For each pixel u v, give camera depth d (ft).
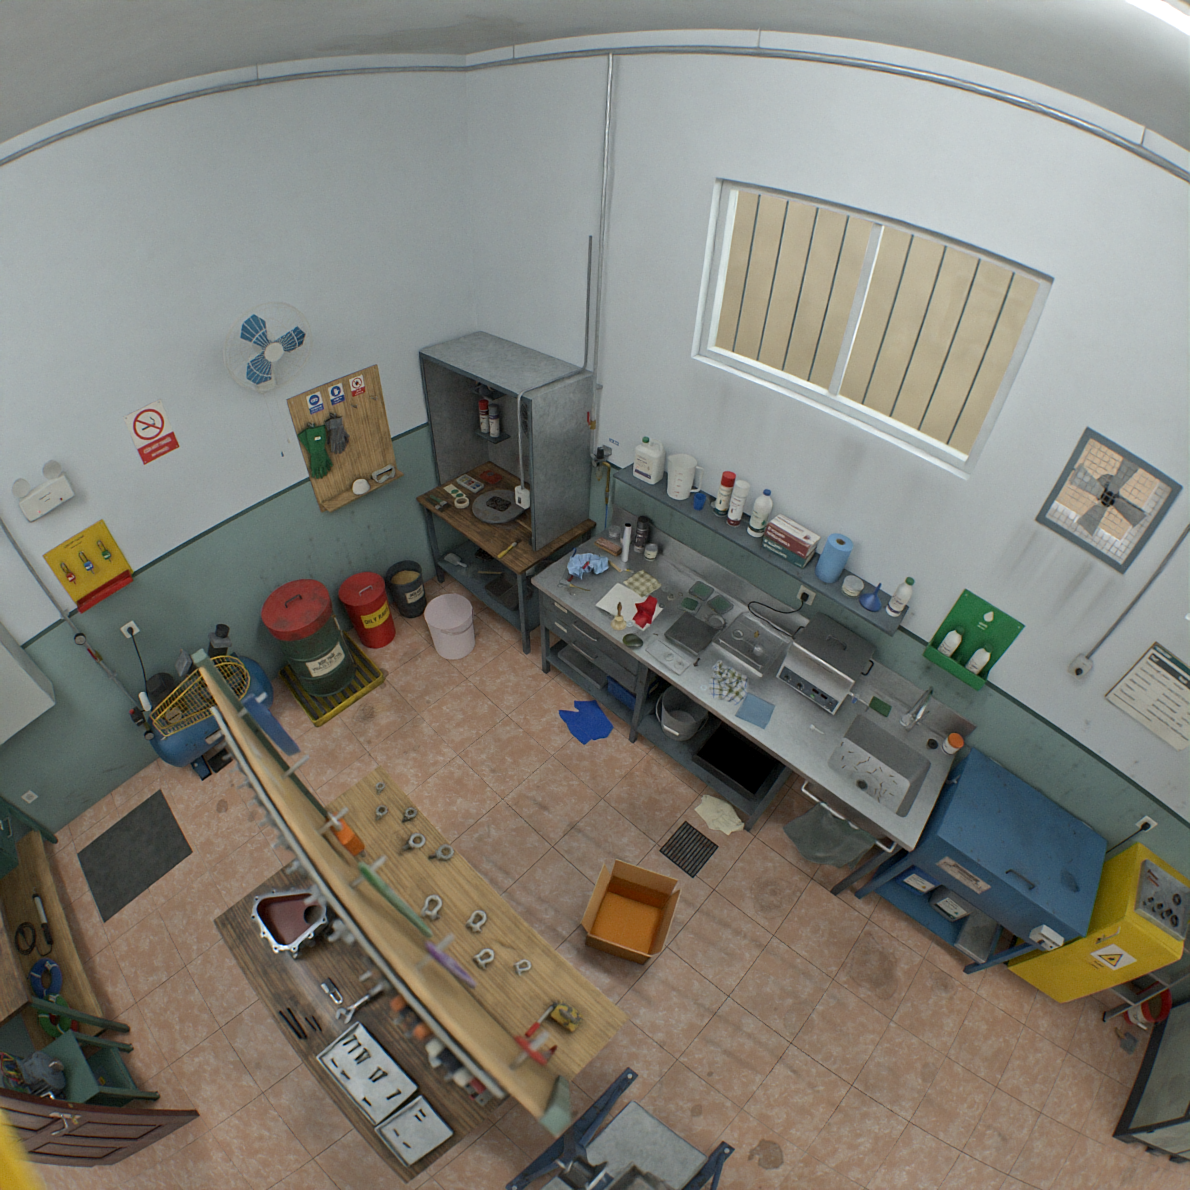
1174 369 3.482
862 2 2.624
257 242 6.660
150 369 6.463
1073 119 2.806
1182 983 5.476
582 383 9.165
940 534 6.486
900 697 8.178
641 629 9.208
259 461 8.744
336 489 10.280
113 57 2.358
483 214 8.877
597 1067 6.723
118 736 8.714
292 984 5.112
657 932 7.768
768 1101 6.275
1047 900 5.590
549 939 8.141
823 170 5.025
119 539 7.300
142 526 7.544
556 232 8.093
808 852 7.821
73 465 6.159
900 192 4.618
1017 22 1.818
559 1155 5.612
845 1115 5.980
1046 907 5.523
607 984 7.655
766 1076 6.564
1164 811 5.316
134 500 7.235
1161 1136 3.236
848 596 7.411
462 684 11.657
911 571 7.067
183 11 2.074
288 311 7.699
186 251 5.930
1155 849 5.578
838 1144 5.647
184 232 5.744
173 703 8.162
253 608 10.138
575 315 8.854
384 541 12.029
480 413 11.648
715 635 9.179
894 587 7.392
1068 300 4.011
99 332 5.567
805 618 8.834
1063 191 3.426
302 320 7.287
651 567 10.288
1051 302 4.156
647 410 8.954
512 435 11.859
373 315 8.912
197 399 7.305
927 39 3.027
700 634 9.027
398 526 12.123
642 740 10.898
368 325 8.954
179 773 9.553
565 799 9.948
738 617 9.269
